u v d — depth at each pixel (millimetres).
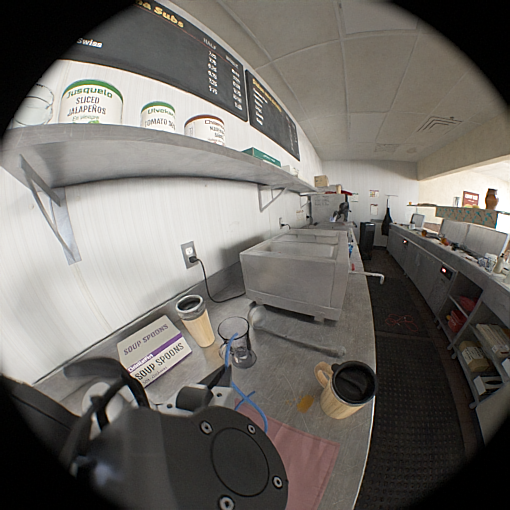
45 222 120
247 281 589
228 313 569
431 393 415
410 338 968
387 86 547
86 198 214
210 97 439
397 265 2556
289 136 1325
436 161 1374
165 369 295
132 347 266
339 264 376
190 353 374
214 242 717
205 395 95
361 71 492
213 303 641
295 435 159
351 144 2188
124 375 51
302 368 315
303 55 462
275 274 503
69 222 182
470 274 534
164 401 213
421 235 1531
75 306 205
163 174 408
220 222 734
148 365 253
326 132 1859
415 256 1640
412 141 1361
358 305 513
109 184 265
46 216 85
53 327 133
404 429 314
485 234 541
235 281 837
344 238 648
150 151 228
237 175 674
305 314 523
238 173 637
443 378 447
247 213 923
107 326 290
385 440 316
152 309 451
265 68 624
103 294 290
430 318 1064
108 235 297
